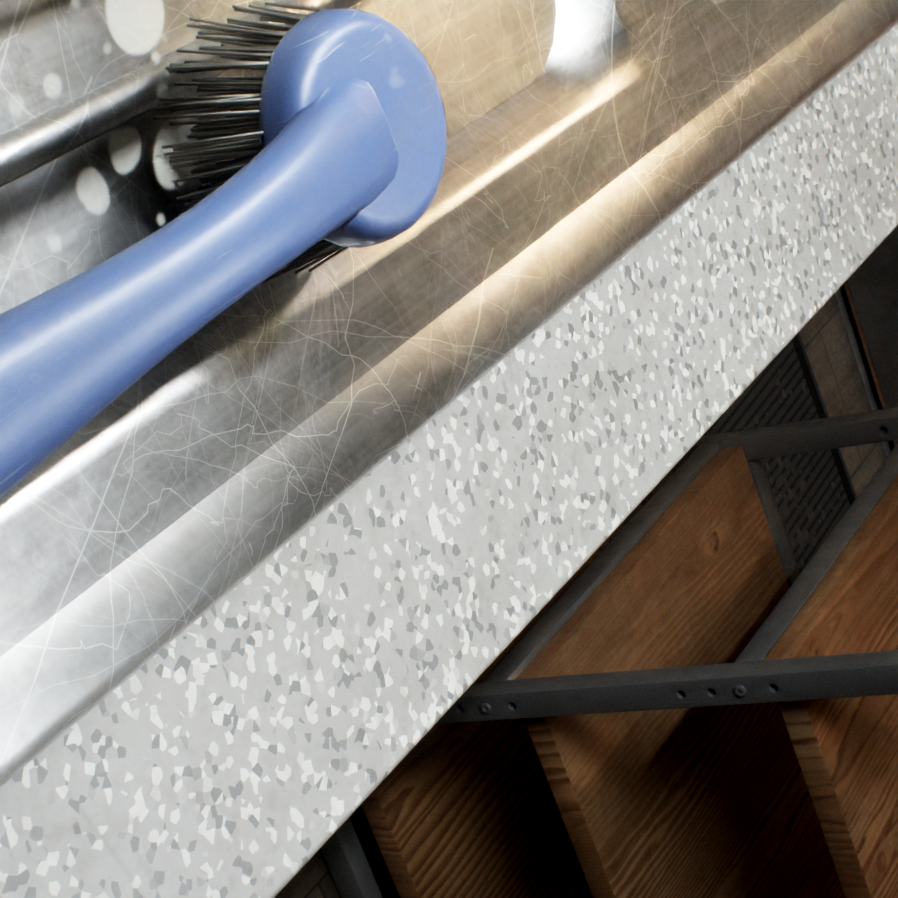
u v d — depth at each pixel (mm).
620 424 495
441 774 1837
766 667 1496
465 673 432
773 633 1544
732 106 555
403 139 380
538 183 474
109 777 348
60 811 338
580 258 482
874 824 1574
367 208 372
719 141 546
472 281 448
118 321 320
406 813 1790
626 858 1703
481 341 445
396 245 428
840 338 2773
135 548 356
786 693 1485
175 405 368
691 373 526
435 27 461
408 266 430
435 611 426
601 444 487
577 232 483
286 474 388
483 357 445
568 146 487
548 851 1956
